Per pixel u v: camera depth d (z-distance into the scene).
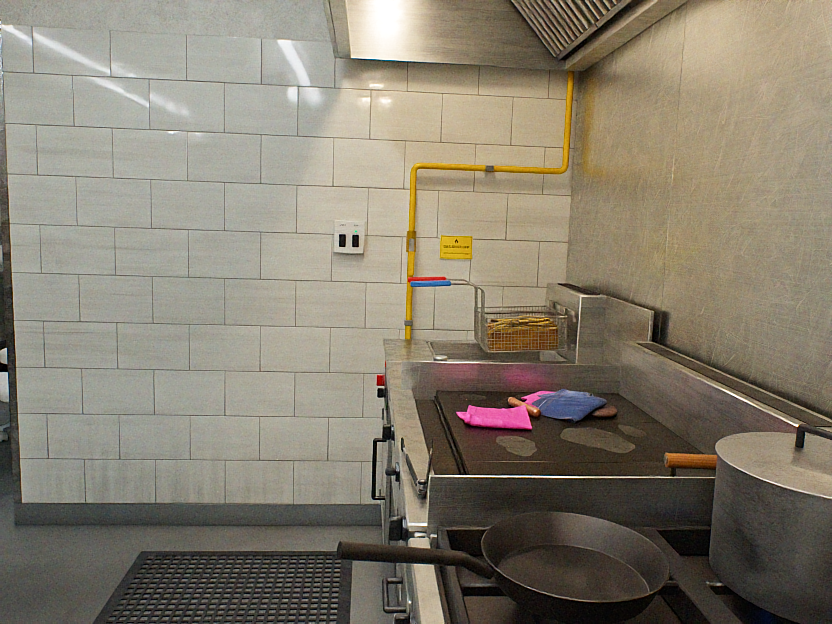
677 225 1.956
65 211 2.856
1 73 2.763
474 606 0.962
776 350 1.472
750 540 0.897
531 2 2.626
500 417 1.729
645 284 2.168
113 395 2.974
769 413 1.294
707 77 1.803
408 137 2.915
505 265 3.019
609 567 0.973
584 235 2.788
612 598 0.893
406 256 2.982
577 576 0.945
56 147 2.819
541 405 1.830
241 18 2.802
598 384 2.050
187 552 2.822
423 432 1.704
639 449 1.546
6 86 2.774
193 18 2.789
